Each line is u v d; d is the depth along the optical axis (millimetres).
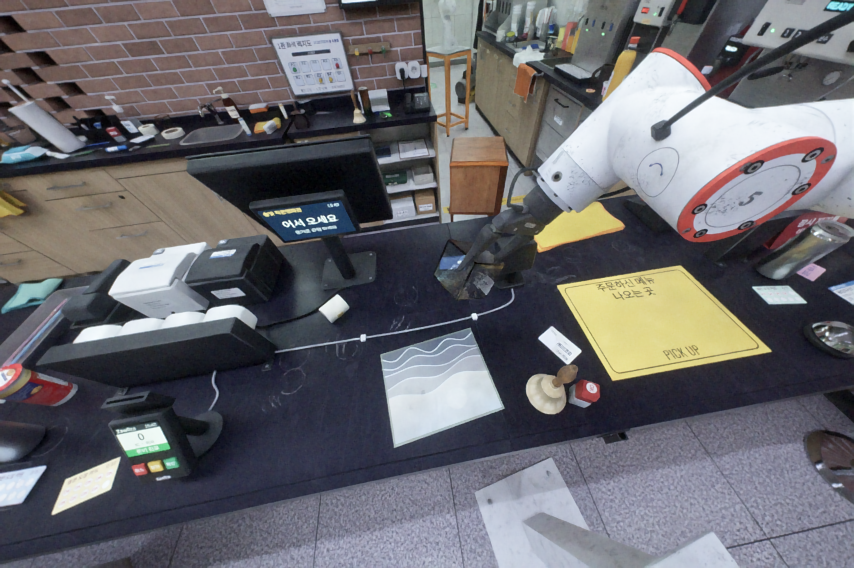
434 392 553
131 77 1525
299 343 648
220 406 562
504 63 2784
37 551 433
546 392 495
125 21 1362
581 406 520
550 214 324
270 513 1130
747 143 160
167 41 1438
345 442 506
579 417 513
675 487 1117
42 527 452
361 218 697
